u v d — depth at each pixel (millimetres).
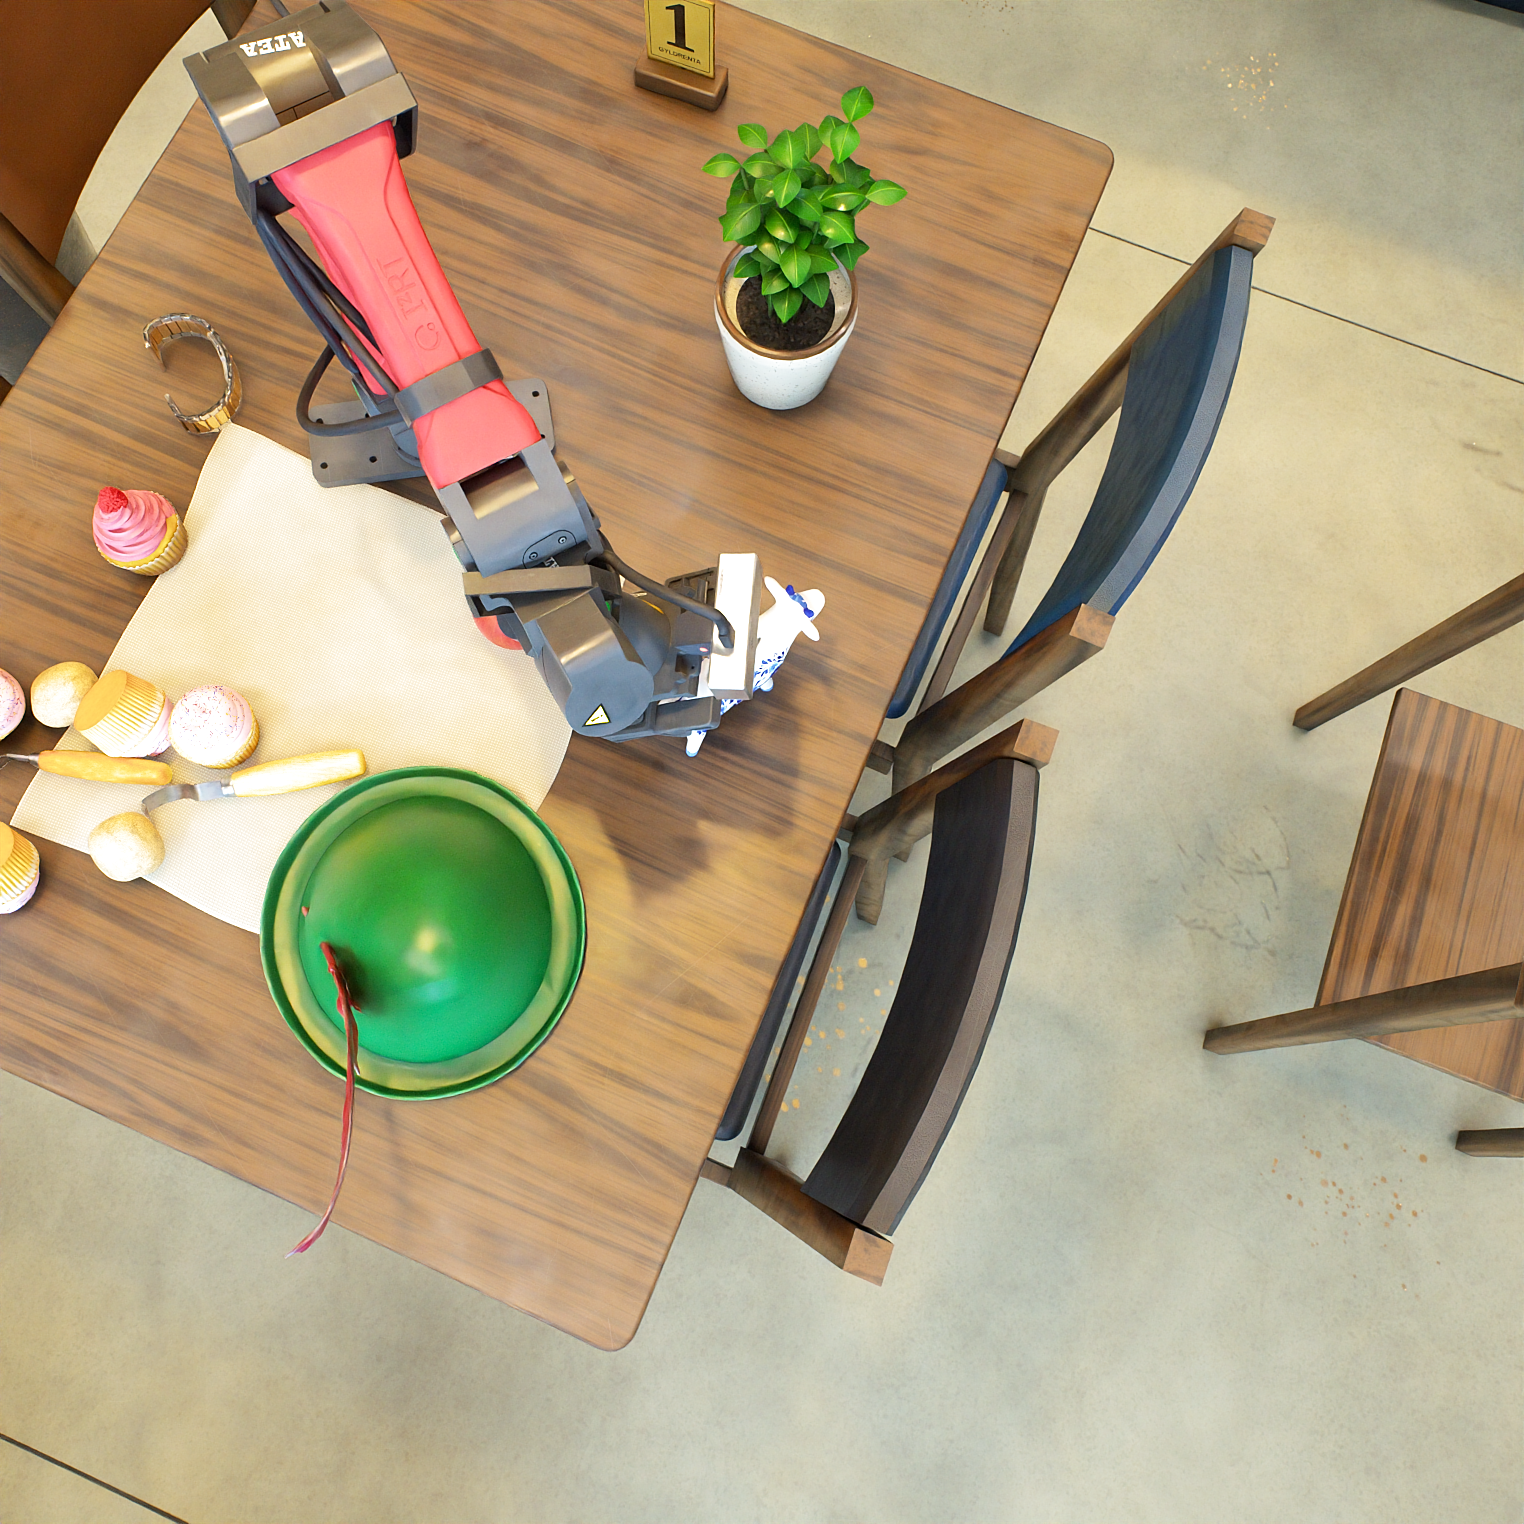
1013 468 1459
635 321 1113
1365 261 2011
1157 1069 1686
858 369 1104
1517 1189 1654
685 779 1006
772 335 1021
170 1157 1642
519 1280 909
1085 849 1761
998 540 1435
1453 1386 1594
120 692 951
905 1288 1612
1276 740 1806
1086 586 954
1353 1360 1599
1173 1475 1563
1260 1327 1607
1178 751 1800
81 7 1149
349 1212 920
